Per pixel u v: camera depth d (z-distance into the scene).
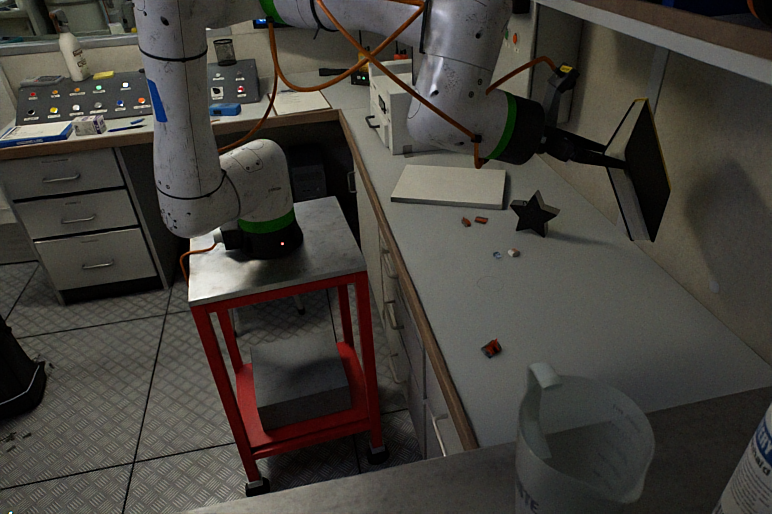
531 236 1.276
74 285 2.299
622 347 0.958
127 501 1.568
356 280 1.225
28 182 2.022
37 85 2.179
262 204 1.175
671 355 0.936
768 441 0.434
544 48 1.315
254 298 1.173
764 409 0.653
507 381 0.905
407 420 1.766
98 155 2.021
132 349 2.111
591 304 1.060
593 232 1.278
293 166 2.521
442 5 0.709
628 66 1.159
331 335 1.654
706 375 0.895
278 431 1.486
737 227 0.933
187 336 2.160
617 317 1.025
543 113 0.786
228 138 2.657
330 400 1.496
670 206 1.096
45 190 2.051
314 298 2.328
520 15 1.342
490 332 1.007
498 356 0.955
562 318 1.030
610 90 1.238
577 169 1.441
